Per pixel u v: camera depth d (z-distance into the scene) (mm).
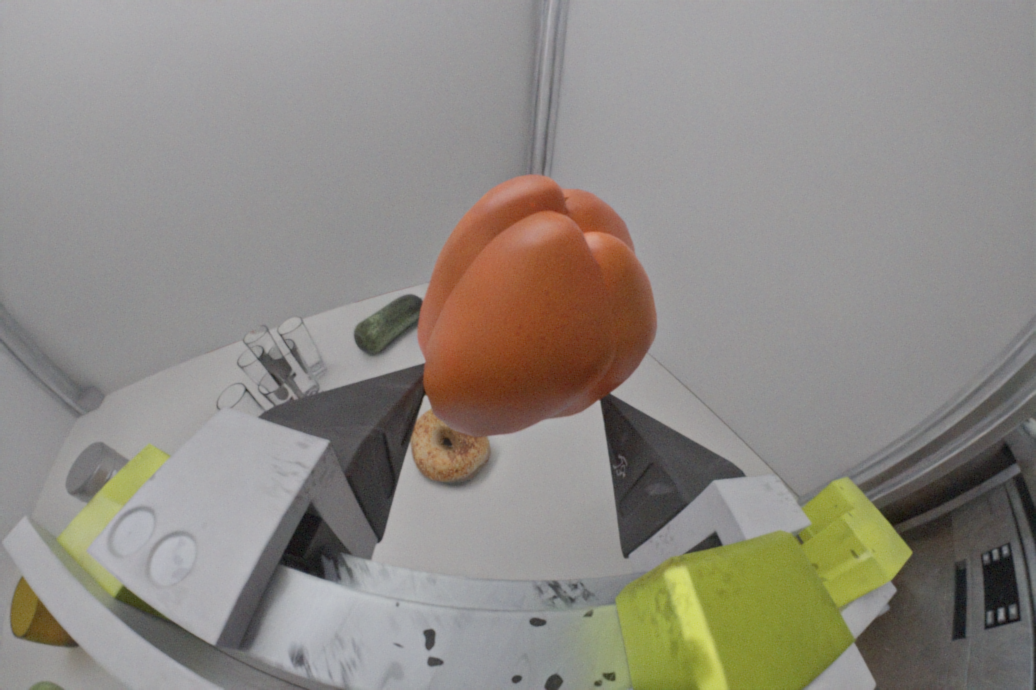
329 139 283
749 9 123
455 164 423
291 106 222
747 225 238
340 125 280
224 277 288
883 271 134
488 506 240
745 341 283
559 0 267
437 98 330
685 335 363
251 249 299
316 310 433
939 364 102
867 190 125
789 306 224
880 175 111
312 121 253
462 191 465
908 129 77
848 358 179
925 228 93
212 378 284
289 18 144
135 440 165
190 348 292
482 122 394
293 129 243
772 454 275
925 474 99
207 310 290
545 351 52
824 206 163
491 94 366
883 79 74
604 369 63
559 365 54
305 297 406
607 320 55
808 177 165
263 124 213
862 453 172
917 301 113
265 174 255
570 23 292
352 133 297
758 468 280
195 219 215
